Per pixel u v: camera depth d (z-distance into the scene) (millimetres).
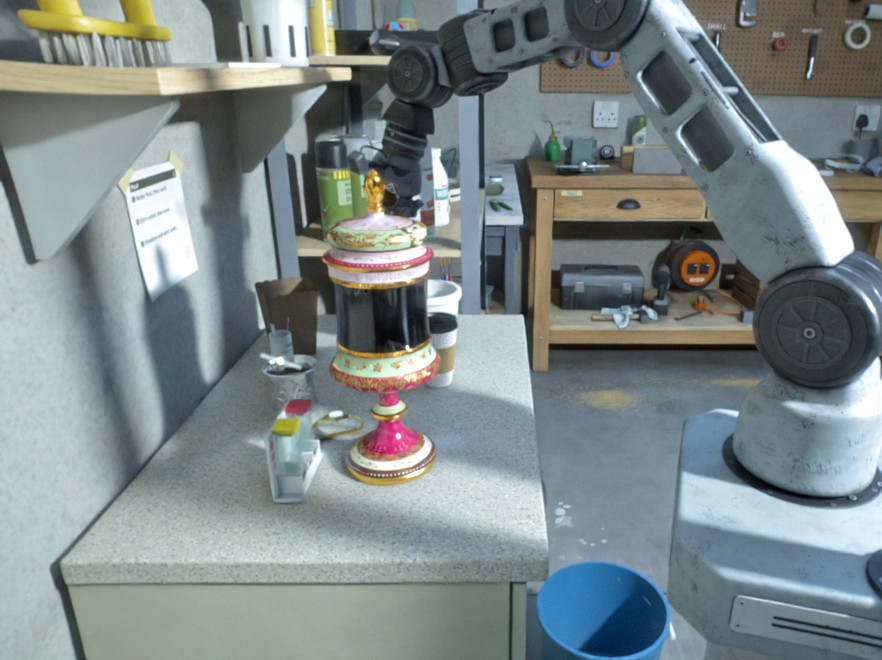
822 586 545
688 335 3039
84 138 584
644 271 3562
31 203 603
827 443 630
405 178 899
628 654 1546
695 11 3079
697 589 587
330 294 1782
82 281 713
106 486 757
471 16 815
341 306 723
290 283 1151
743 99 683
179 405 936
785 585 547
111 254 767
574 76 3171
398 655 717
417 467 795
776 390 656
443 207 1528
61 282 678
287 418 752
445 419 932
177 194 923
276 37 998
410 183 902
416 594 687
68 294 689
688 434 772
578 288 3152
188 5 956
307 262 1568
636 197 2773
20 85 501
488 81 837
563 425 2597
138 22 632
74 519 700
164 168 886
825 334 606
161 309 885
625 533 1999
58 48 533
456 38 819
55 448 670
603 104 3206
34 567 645
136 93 504
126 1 622
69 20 517
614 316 3056
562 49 797
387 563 666
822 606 542
